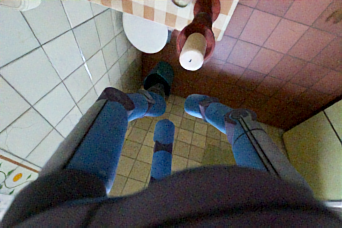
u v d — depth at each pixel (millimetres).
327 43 973
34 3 205
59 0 469
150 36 802
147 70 1526
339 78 1127
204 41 236
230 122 79
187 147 1330
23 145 500
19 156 498
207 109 104
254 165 53
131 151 1208
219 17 397
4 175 468
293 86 1269
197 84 1509
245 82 1354
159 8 416
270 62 1159
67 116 664
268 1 883
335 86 1182
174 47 1256
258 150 57
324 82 1178
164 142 125
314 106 1374
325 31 928
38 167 593
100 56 767
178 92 1666
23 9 203
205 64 1310
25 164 530
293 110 1470
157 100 112
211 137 1449
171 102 1630
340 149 1056
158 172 109
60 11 483
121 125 57
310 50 1028
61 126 647
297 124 1560
